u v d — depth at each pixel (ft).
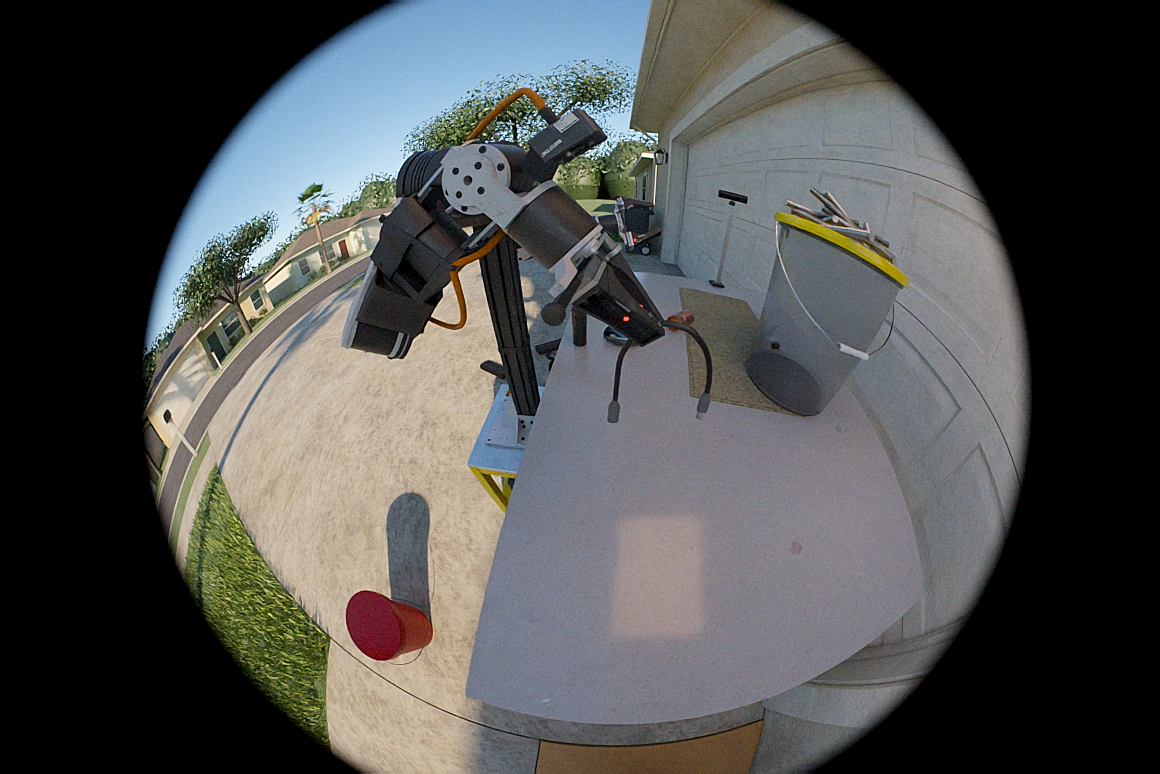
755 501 1.101
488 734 0.914
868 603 0.461
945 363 0.693
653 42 1.790
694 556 0.941
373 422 4.630
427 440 4.362
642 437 1.435
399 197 0.632
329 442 4.112
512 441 2.515
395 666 1.400
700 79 3.042
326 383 5.709
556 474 1.272
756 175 3.714
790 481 1.153
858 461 1.156
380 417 4.745
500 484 3.800
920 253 0.722
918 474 0.968
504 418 2.543
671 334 2.237
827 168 1.627
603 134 0.361
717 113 3.485
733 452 1.333
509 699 0.465
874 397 1.815
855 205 1.464
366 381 5.691
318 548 2.365
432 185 0.443
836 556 0.761
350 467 3.737
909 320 1.155
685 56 2.150
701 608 0.761
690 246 9.718
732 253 5.859
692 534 1.019
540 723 1.194
